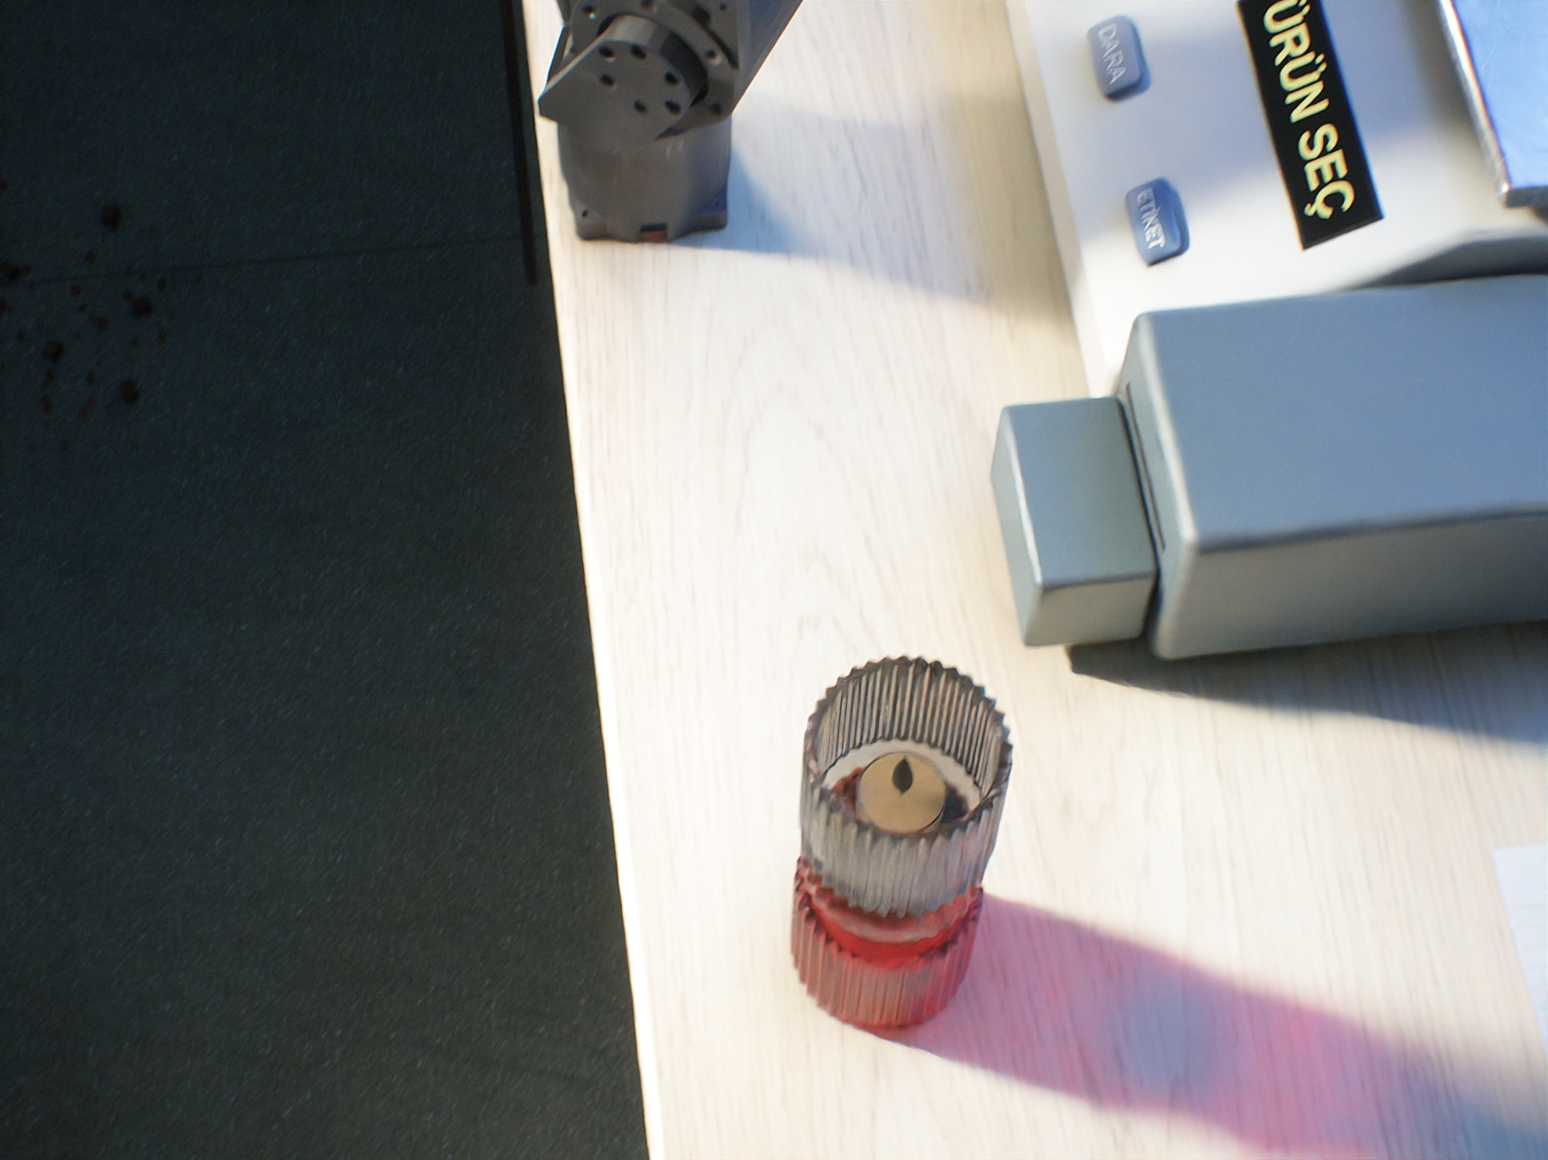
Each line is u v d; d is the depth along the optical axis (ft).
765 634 2.988
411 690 5.886
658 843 2.868
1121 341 3.011
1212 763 2.927
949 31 3.397
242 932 5.614
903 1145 2.719
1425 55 2.973
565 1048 5.512
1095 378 3.078
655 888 2.843
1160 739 2.939
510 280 6.400
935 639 2.990
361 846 5.711
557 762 5.813
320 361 6.281
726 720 2.938
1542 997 2.808
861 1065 2.757
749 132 3.315
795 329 3.180
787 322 3.184
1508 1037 2.788
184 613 5.962
